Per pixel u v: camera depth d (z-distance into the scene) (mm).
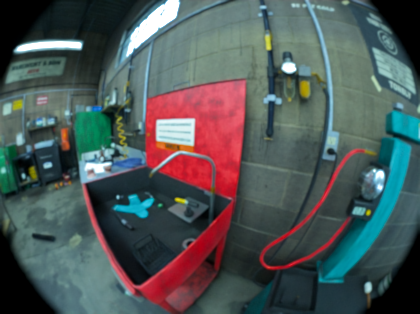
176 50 720
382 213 127
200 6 527
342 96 303
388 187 121
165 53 785
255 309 309
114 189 755
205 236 384
